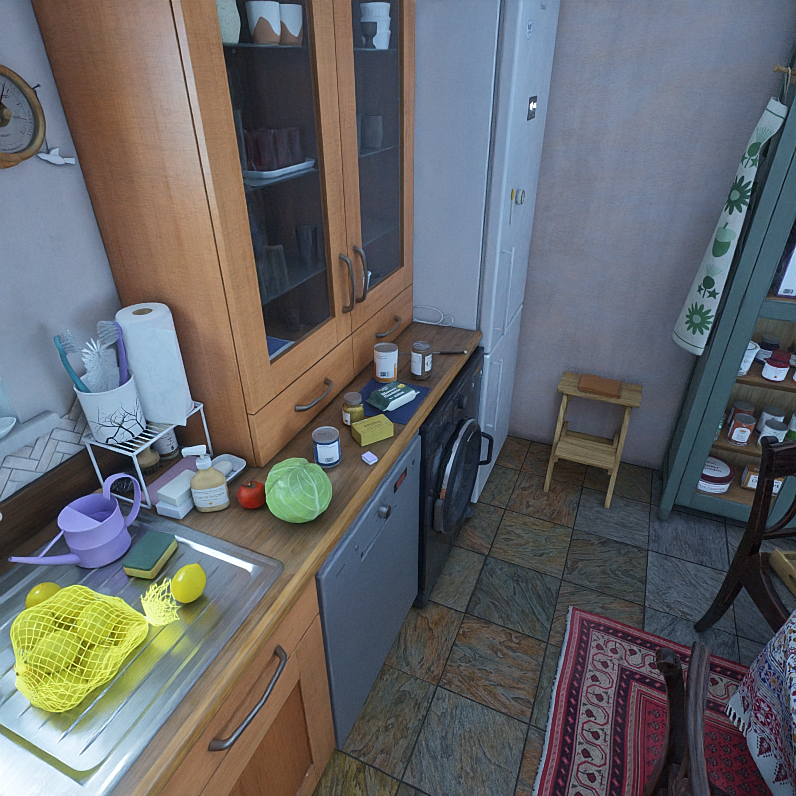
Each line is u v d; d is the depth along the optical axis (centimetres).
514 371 274.1
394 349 170.1
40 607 92.0
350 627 142.1
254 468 137.7
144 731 83.6
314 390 153.5
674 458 231.9
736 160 204.3
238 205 109.8
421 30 167.7
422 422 161.8
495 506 256.0
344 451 143.3
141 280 122.4
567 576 220.7
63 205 112.1
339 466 138.0
